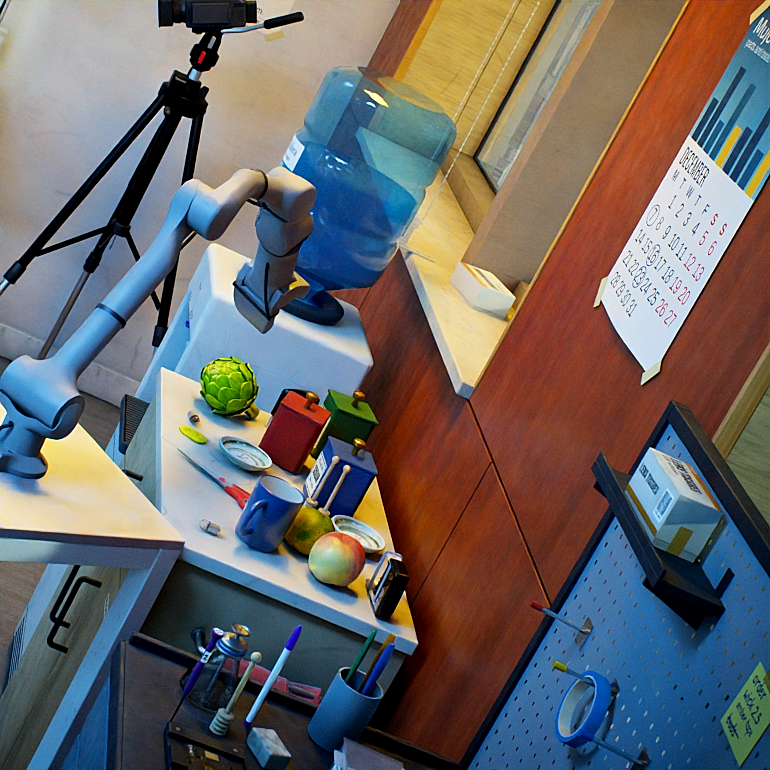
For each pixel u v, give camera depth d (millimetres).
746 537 2005
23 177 5292
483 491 2983
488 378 3191
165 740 2189
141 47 5207
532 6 4835
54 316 5418
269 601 2853
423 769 2429
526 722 2334
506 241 3872
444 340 3429
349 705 2340
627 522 2106
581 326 2892
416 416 3471
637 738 2054
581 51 3799
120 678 2288
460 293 3759
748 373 2306
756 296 2375
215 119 5279
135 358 5471
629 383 2630
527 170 3831
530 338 3082
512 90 4881
